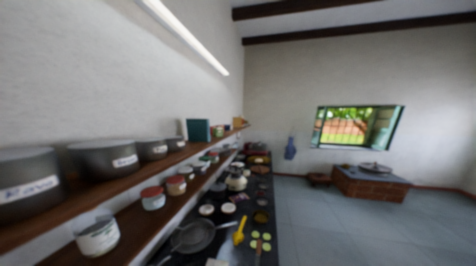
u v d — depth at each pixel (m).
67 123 0.349
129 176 0.346
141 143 0.434
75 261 0.322
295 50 2.146
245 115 2.619
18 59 0.274
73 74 0.352
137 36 0.506
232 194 1.194
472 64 1.788
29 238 0.182
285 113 2.456
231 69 1.683
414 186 2.356
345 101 2.208
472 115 1.936
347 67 2.072
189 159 0.924
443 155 2.147
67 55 0.339
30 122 0.294
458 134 2.032
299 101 2.350
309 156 2.595
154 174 0.382
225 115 1.606
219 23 1.216
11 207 0.190
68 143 0.353
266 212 0.933
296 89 2.305
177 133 0.778
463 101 1.913
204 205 0.998
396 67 1.954
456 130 2.023
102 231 0.326
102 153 0.303
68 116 0.349
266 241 0.749
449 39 1.765
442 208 1.844
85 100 0.379
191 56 0.846
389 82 2.020
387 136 2.102
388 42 1.894
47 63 0.310
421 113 2.050
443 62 1.839
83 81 0.371
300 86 2.279
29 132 0.294
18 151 0.221
